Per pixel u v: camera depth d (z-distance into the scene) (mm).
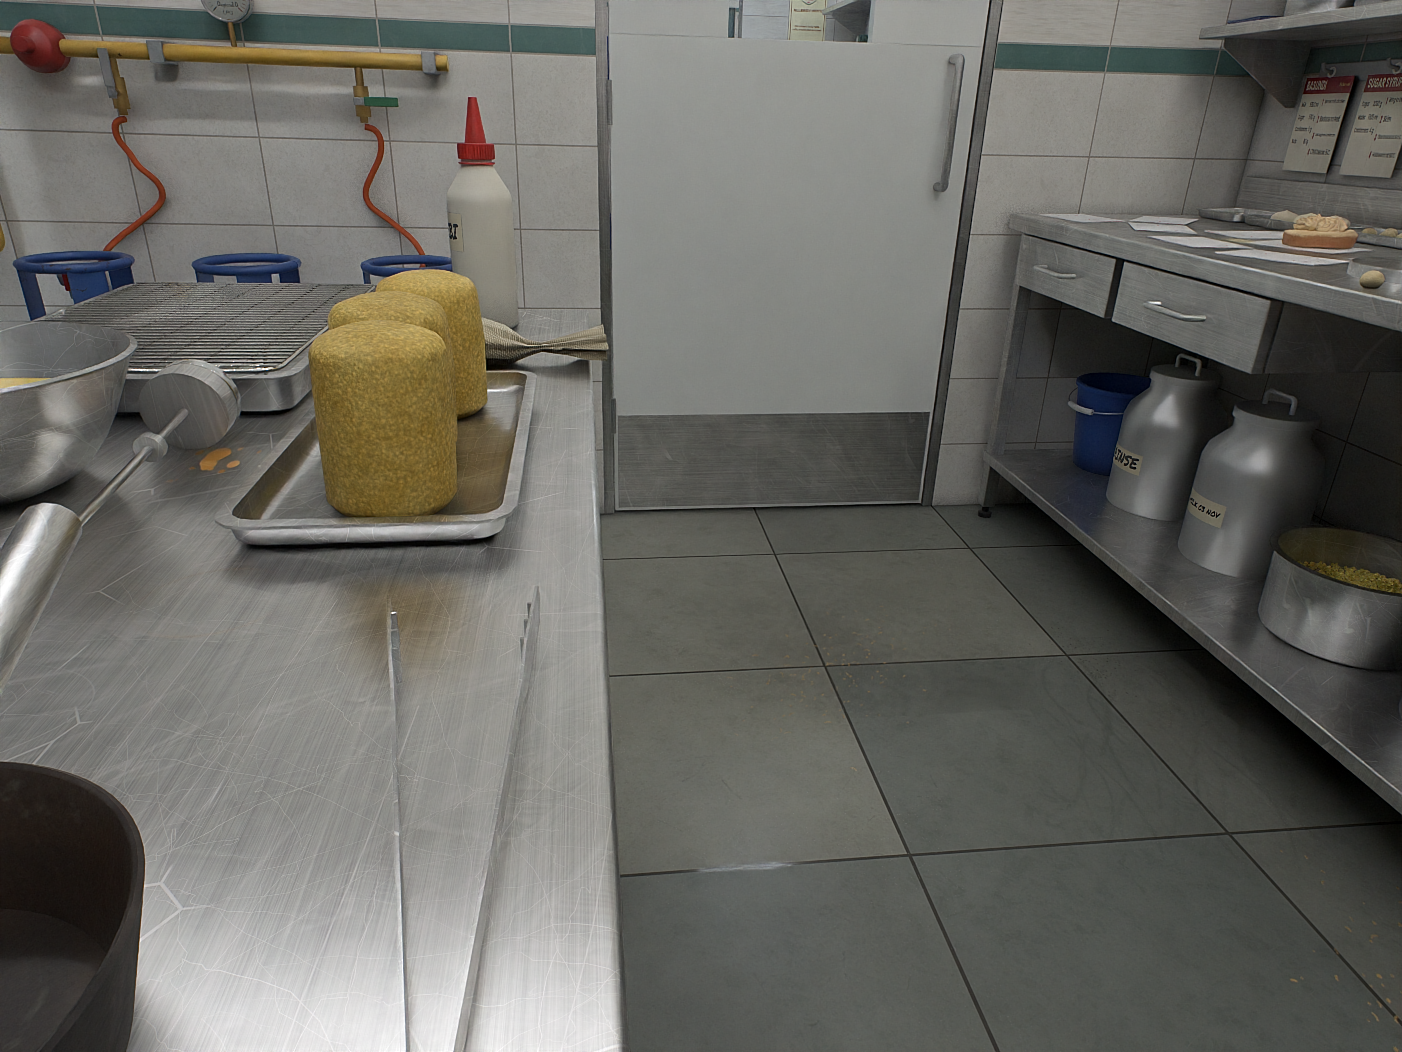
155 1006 260
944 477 2766
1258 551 1920
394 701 368
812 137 2335
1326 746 1462
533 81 2202
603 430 2579
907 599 2247
